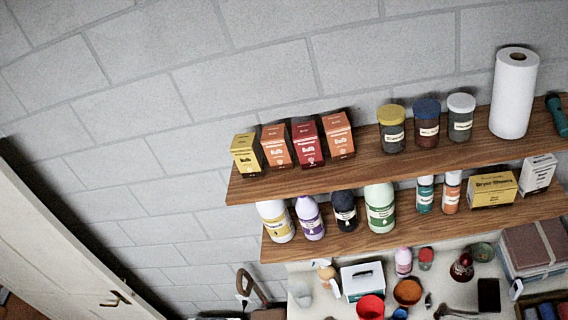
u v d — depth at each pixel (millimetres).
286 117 1046
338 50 894
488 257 1366
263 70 944
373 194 1005
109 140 1137
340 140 912
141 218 1427
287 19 844
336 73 940
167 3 822
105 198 1351
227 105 1026
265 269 1642
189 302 1970
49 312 1952
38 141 1158
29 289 1751
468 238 1394
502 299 1215
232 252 1553
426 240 1050
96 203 1378
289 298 1511
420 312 1294
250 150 931
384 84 953
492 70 895
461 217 1066
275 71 945
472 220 1044
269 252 1180
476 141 871
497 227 1001
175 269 1702
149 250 1595
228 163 1183
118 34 880
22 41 885
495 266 1330
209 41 892
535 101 916
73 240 1311
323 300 1461
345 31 857
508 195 1003
